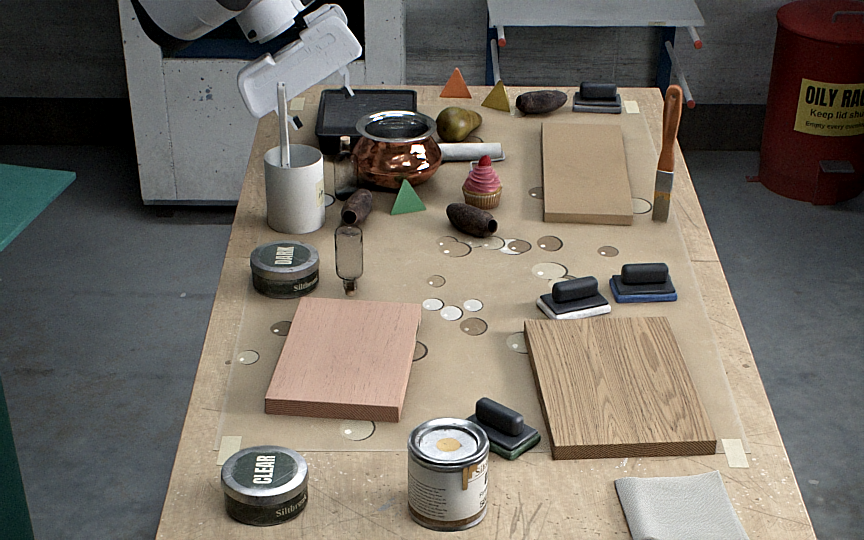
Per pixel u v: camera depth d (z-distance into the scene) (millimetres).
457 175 2362
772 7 4339
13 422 3306
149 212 4198
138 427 3297
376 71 3840
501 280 2072
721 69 4454
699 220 2241
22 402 3374
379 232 2190
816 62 4063
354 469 1692
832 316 3758
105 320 3689
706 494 1650
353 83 3860
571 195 2267
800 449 3262
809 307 3795
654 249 2157
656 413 1758
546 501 1647
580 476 1687
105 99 4492
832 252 4053
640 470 1698
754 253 4041
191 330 3654
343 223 2214
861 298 3839
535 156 2428
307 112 2570
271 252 2036
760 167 4429
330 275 2077
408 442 1573
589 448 1705
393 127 2344
